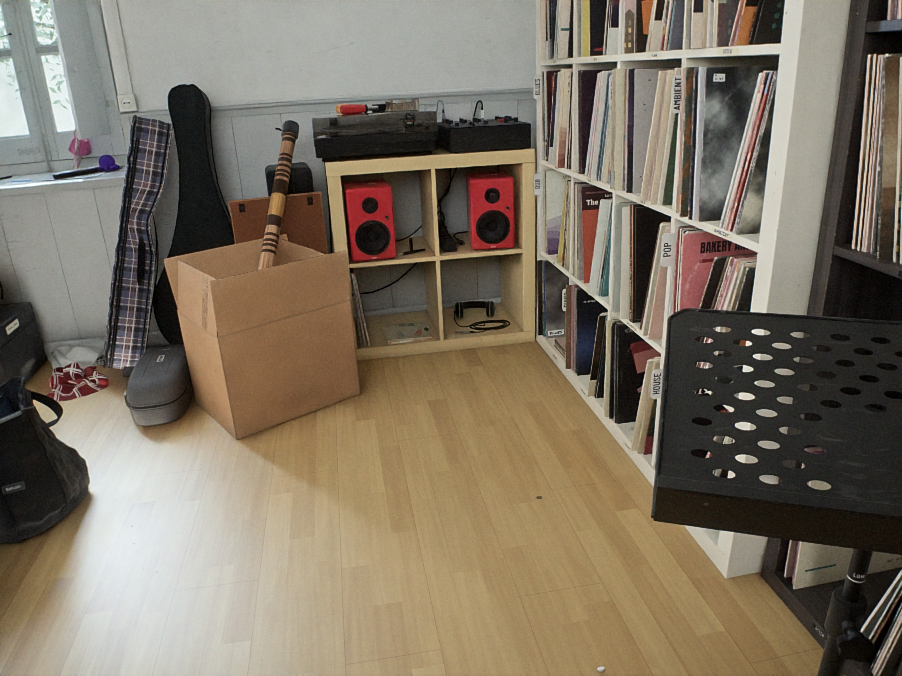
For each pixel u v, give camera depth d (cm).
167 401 224.0
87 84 280.6
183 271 220.4
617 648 130.8
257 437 216.7
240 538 168.6
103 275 282.6
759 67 134.2
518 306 283.0
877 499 63.2
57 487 172.6
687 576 148.5
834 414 71.6
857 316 120.9
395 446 207.7
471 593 147.3
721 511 61.9
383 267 302.1
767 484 66.6
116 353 251.7
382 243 257.5
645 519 168.3
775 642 129.5
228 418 215.5
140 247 246.7
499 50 277.5
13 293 278.8
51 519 174.0
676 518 64.6
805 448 130.1
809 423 71.3
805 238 118.9
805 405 73.2
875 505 57.0
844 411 71.7
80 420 233.0
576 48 204.6
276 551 163.4
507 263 294.2
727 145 138.1
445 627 138.4
